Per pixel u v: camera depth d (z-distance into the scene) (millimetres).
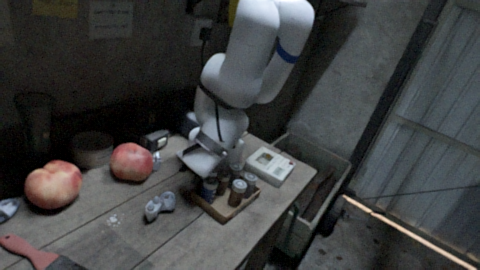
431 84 1866
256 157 886
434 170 1975
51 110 583
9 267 474
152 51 893
